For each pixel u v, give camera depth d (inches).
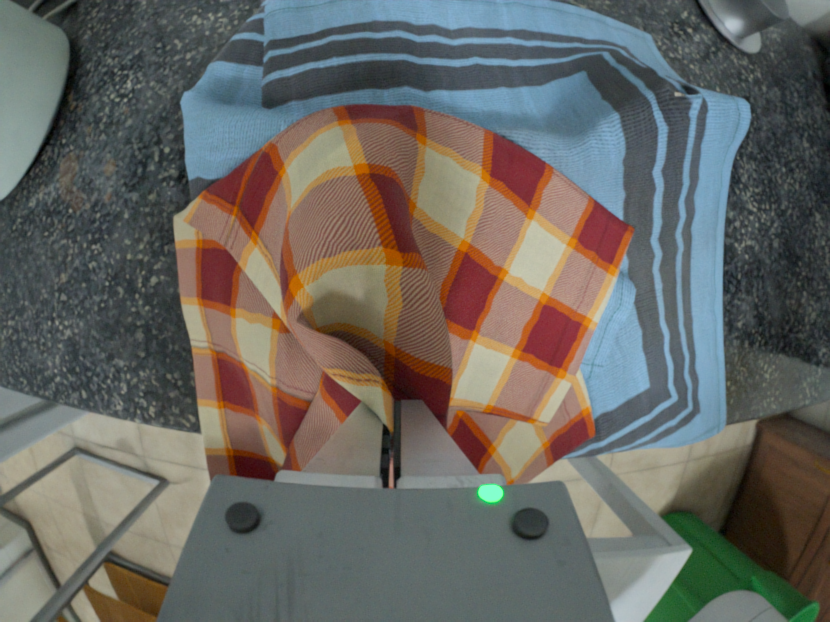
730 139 5.26
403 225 4.47
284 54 6.63
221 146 6.59
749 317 9.13
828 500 27.23
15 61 4.28
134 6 6.71
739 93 8.17
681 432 9.19
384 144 4.96
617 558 14.24
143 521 43.35
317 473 3.37
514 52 7.64
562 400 8.47
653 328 8.67
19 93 4.88
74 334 7.98
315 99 6.87
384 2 6.73
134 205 7.72
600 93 6.35
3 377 7.88
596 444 9.01
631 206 7.04
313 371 6.23
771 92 8.20
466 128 6.03
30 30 4.41
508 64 7.70
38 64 5.09
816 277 9.25
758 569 28.65
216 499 2.28
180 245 7.18
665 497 47.77
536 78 7.66
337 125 5.13
